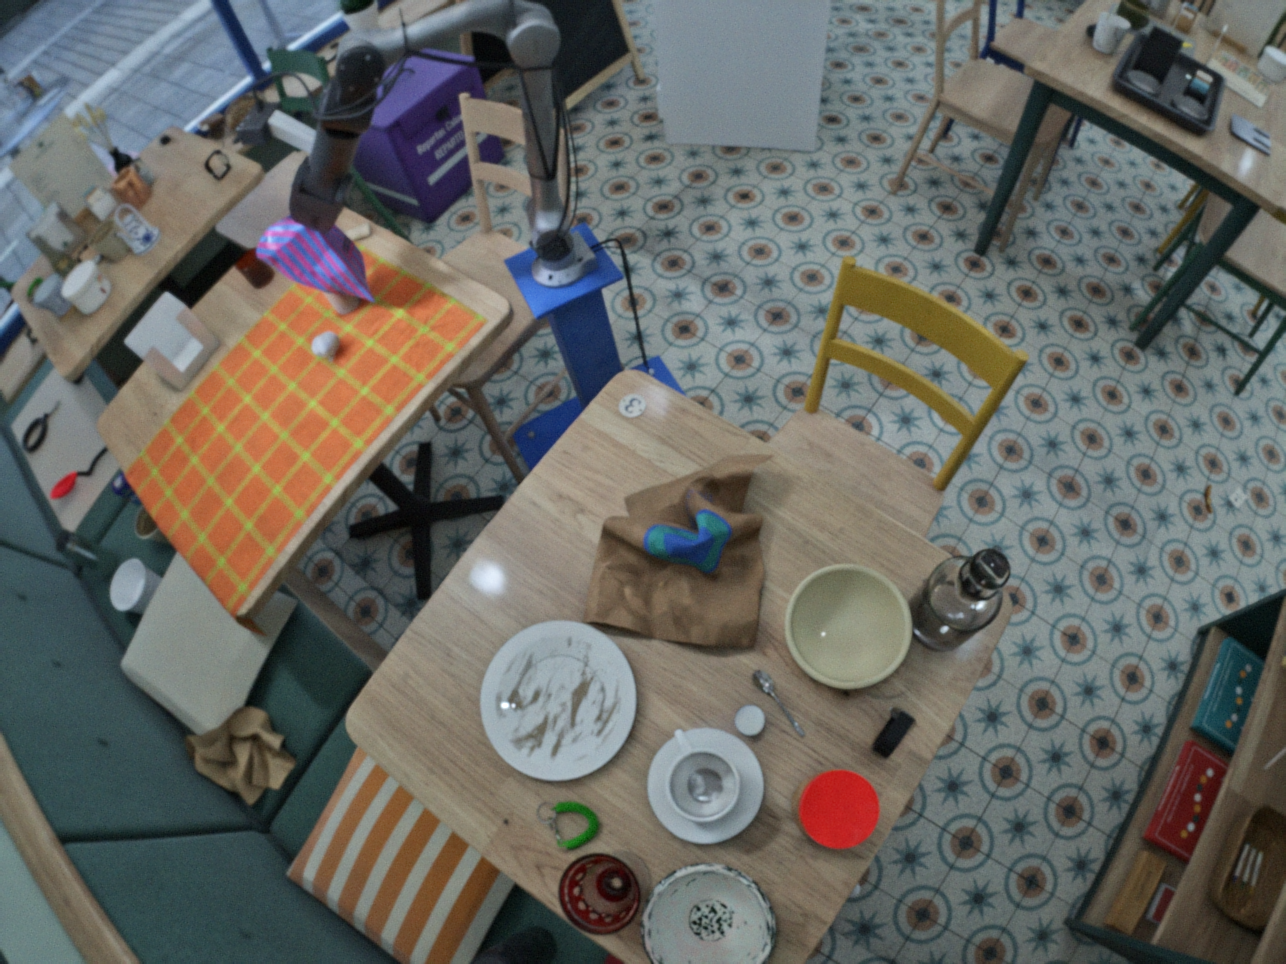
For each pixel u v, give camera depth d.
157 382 1.017
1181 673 1.670
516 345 1.412
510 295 1.438
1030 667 1.665
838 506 0.970
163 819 0.796
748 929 0.766
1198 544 1.802
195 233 1.162
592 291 1.113
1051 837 1.522
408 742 0.833
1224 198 1.434
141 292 1.111
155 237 1.142
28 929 0.453
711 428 1.005
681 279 2.036
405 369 1.027
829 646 0.890
